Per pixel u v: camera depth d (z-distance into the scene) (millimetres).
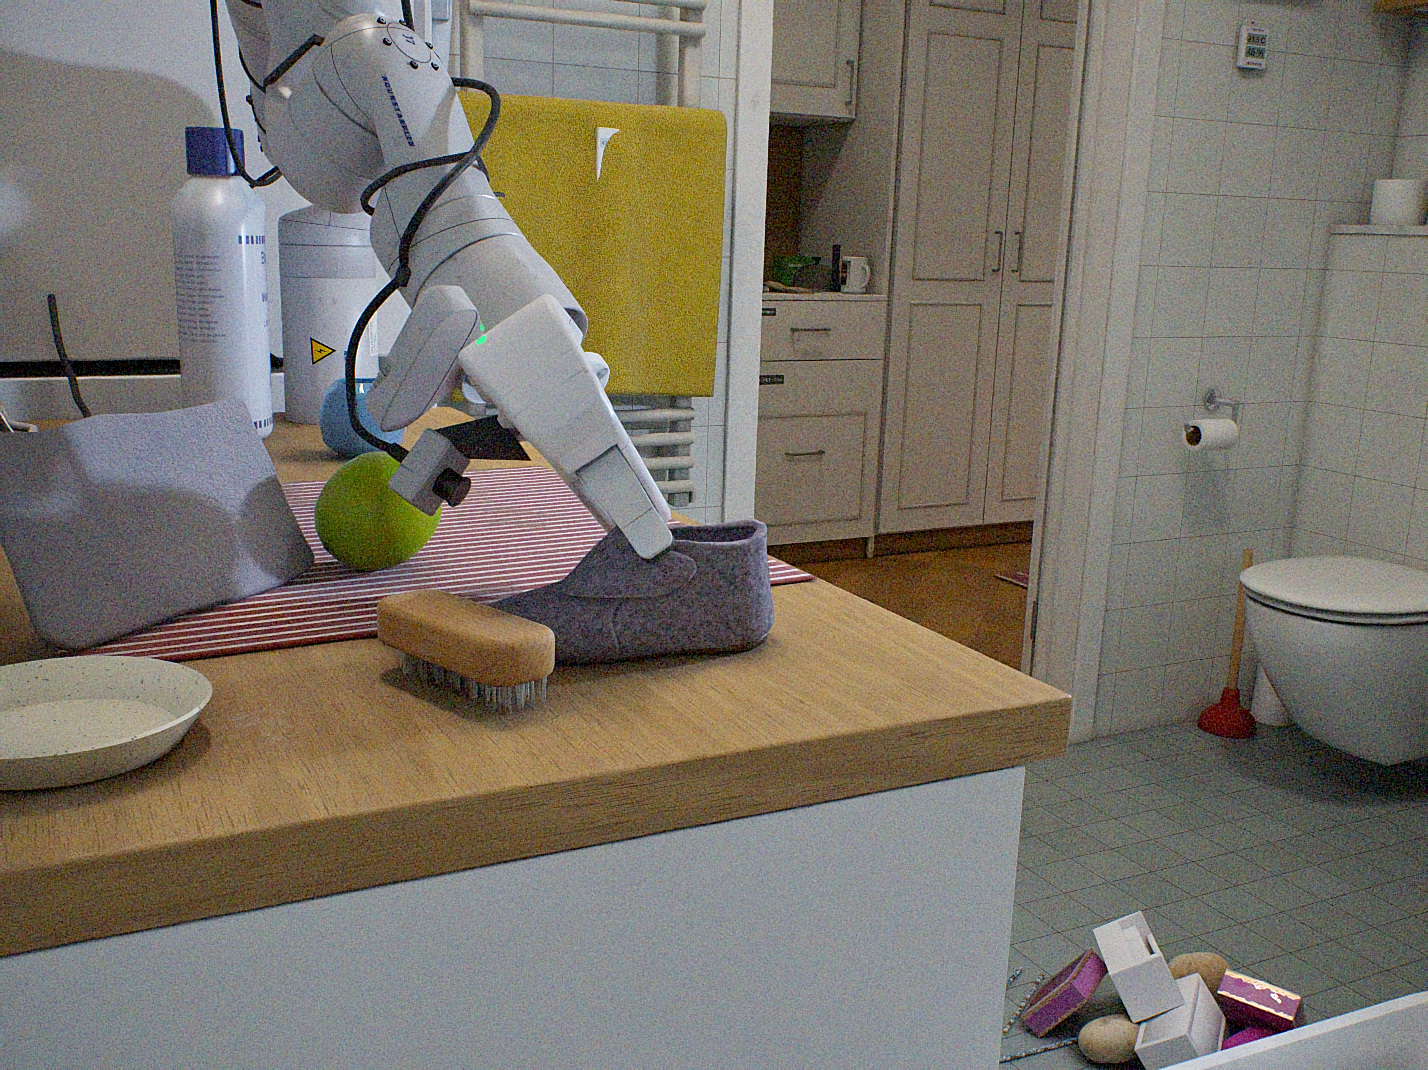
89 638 616
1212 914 2259
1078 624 2944
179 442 704
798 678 615
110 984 437
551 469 1116
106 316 1364
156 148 1352
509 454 675
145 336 1385
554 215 2114
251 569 715
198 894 444
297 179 715
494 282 655
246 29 1061
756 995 559
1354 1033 1476
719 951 545
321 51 692
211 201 1143
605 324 2150
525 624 568
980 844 598
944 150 4416
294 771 495
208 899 446
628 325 2173
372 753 514
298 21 737
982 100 4441
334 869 463
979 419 4717
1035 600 3097
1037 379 4795
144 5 1320
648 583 620
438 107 695
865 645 667
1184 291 2875
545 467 1113
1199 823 2611
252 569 715
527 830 494
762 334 4257
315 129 697
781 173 4794
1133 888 2341
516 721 551
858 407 4477
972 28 4365
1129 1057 1816
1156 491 2964
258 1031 464
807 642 669
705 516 2468
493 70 2124
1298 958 2128
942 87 4361
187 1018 451
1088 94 2776
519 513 937
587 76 2194
